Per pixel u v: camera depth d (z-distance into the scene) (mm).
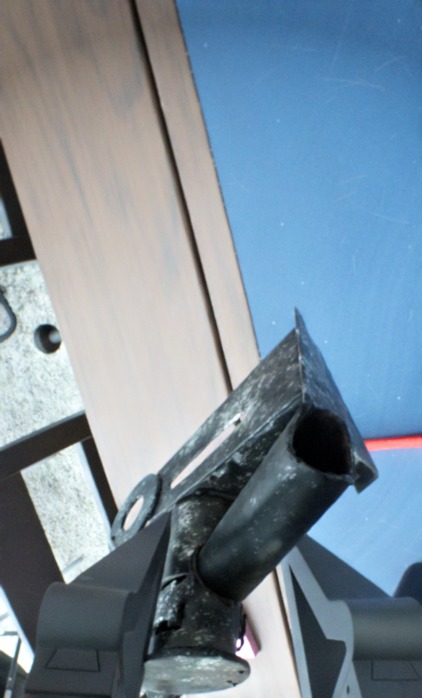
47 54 348
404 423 346
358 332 335
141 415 462
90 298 433
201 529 196
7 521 577
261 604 489
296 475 137
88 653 123
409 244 294
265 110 298
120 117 345
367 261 311
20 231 553
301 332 196
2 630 1640
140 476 496
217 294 373
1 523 572
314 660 164
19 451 572
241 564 166
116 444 494
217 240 354
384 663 127
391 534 388
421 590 353
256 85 293
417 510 369
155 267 388
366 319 328
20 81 370
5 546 577
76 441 623
